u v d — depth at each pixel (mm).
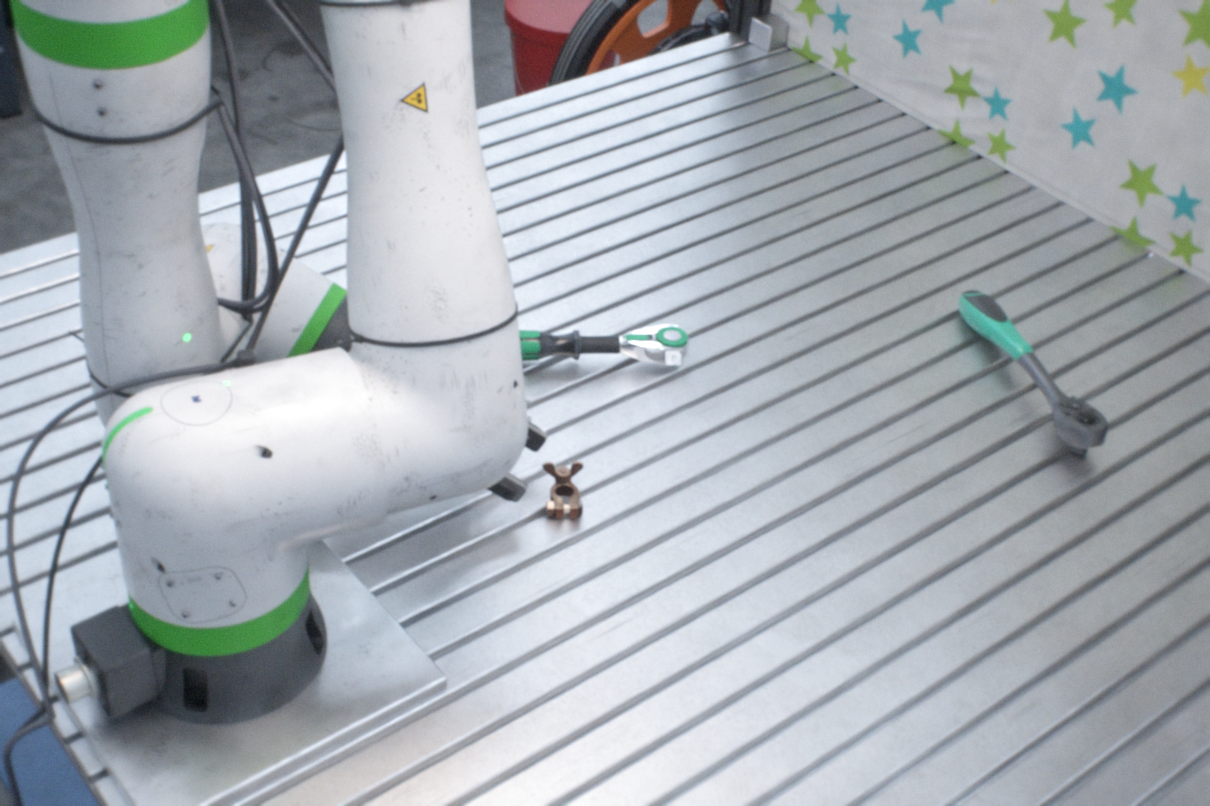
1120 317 1711
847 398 1568
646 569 1361
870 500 1450
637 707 1240
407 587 1326
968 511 1465
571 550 1373
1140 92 1758
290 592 1158
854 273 1746
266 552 1109
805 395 1567
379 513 1132
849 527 1426
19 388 1498
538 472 1455
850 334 1654
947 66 1967
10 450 1429
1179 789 1210
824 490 1457
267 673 1178
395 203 1080
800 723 1238
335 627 1265
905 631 1323
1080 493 1495
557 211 1808
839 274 1760
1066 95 1839
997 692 1276
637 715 1233
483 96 3771
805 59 2155
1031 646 1318
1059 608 1373
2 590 1298
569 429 1502
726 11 2982
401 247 1087
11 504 1207
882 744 1226
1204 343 1683
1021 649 1315
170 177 1085
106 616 1167
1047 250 1809
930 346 1646
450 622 1298
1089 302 1730
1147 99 1754
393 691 1217
